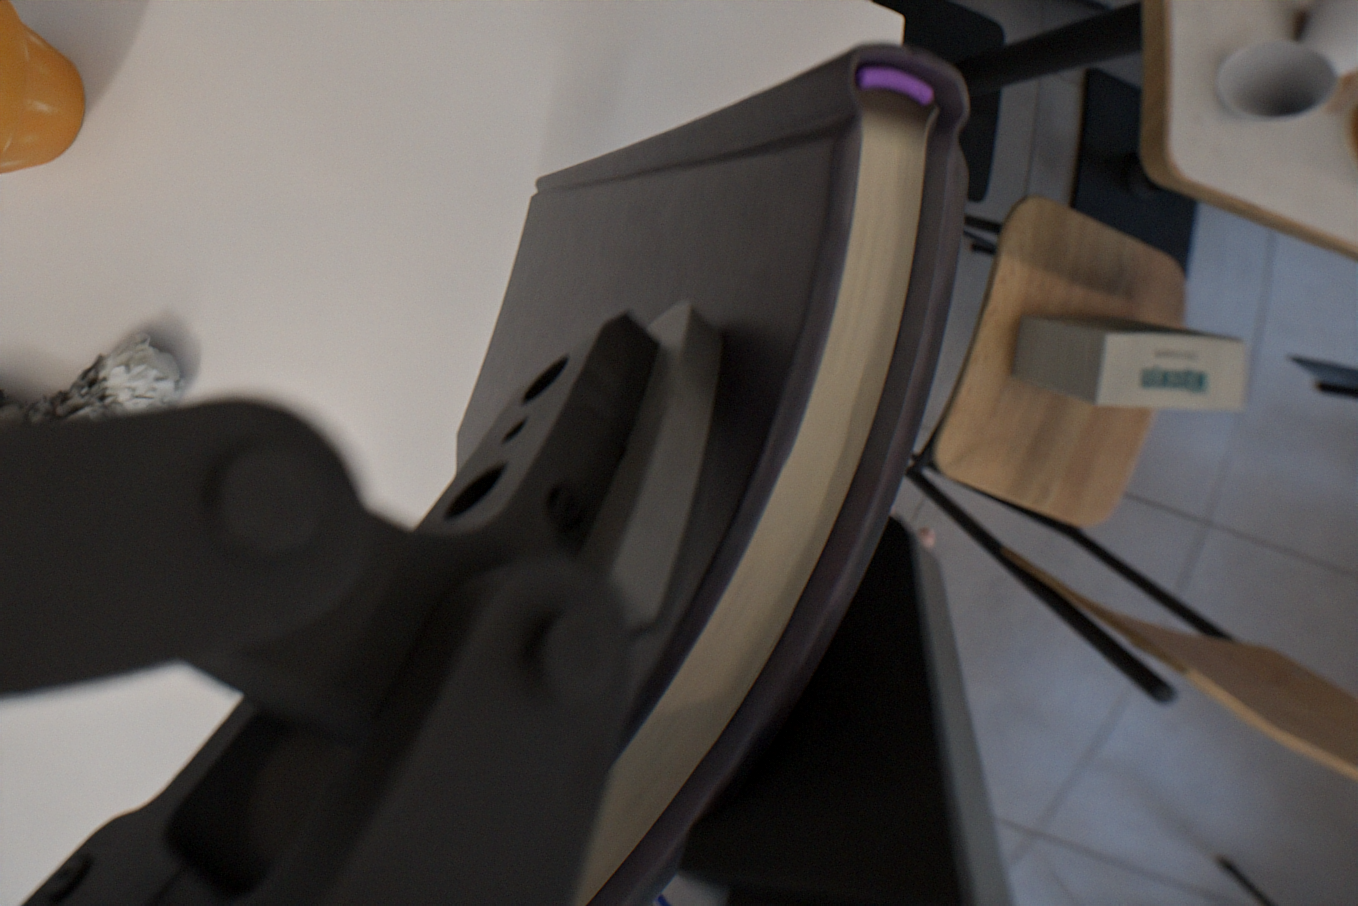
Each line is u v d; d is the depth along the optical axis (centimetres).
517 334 14.9
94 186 39.6
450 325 28.3
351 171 32.7
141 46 40.5
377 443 28.2
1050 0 49.3
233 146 36.1
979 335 29.6
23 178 42.3
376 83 33.2
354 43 34.3
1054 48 33.2
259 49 36.8
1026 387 23.8
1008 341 27.0
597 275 9.1
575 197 12.9
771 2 24.1
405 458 27.3
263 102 35.9
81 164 40.4
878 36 20.5
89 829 24.8
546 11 29.9
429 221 30.2
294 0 36.5
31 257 40.5
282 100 35.4
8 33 31.3
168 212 36.8
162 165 37.8
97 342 36.8
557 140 28.2
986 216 52.5
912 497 45.6
